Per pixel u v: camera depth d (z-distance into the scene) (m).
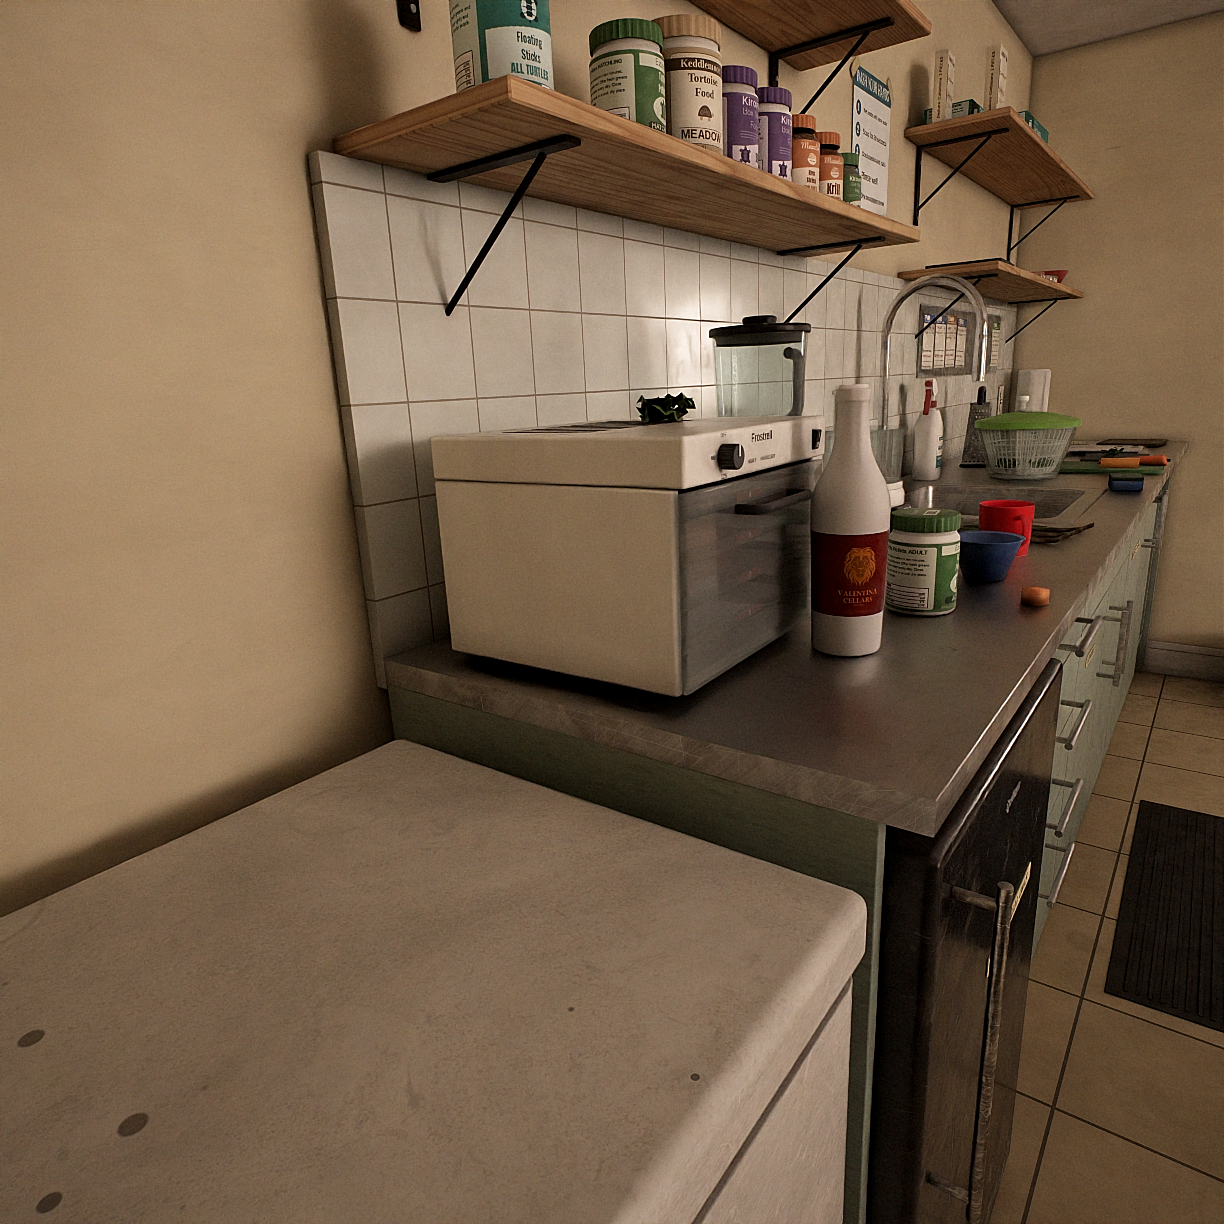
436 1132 0.403
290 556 0.850
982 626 0.956
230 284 0.765
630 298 1.224
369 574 0.916
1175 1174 1.241
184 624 0.771
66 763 0.705
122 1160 0.396
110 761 0.733
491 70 0.730
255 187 0.772
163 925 0.574
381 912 0.577
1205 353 2.907
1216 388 2.912
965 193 2.550
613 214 1.162
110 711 0.728
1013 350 3.256
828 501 0.836
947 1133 0.781
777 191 1.072
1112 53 2.861
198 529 0.770
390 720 0.984
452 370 0.967
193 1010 0.492
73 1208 0.373
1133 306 2.999
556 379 1.115
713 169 0.944
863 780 0.607
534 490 0.787
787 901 0.568
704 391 1.426
